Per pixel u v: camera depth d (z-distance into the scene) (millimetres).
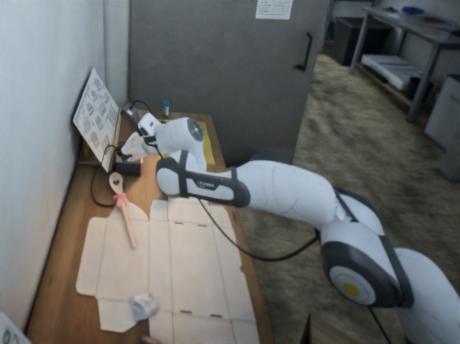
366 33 3495
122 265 925
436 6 2989
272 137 2093
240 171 703
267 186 658
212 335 773
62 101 1086
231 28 1865
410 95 2744
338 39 3738
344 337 853
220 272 906
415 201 1975
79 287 873
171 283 880
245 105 2034
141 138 962
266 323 796
